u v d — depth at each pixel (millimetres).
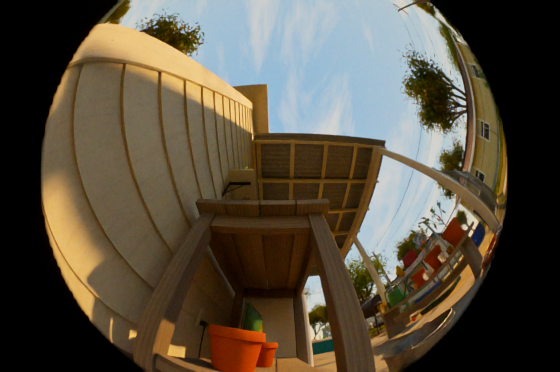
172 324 131
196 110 527
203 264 543
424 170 912
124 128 190
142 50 141
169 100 340
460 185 440
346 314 160
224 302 660
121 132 186
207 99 611
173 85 341
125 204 203
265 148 2116
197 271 473
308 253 538
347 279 238
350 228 2684
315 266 3329
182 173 458
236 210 497
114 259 129
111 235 140
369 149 1995
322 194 2382
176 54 276
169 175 389
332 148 2057
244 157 1574
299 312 604
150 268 233
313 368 102
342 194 2358
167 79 300
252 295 738
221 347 133
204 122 610
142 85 211
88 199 94
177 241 389
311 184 2309
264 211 496
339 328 135
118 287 100
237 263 645
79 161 70
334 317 168
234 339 158
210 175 719
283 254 602
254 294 746
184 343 180
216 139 788
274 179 2236
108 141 149
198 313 365
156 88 271
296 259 621
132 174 234
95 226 103
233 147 1117
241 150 1422
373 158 1875
